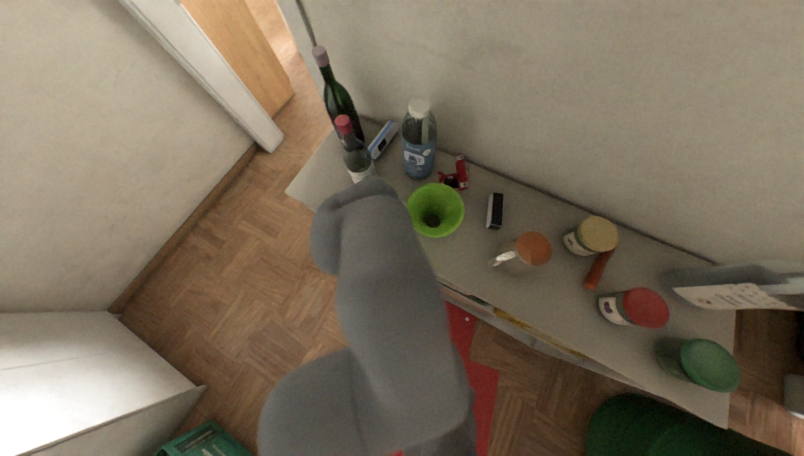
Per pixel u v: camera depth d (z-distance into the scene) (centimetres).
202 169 159.0
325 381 18.4
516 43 41.0
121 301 148.5
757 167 39.1
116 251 136.3
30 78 89.6
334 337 139.2
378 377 15.3
